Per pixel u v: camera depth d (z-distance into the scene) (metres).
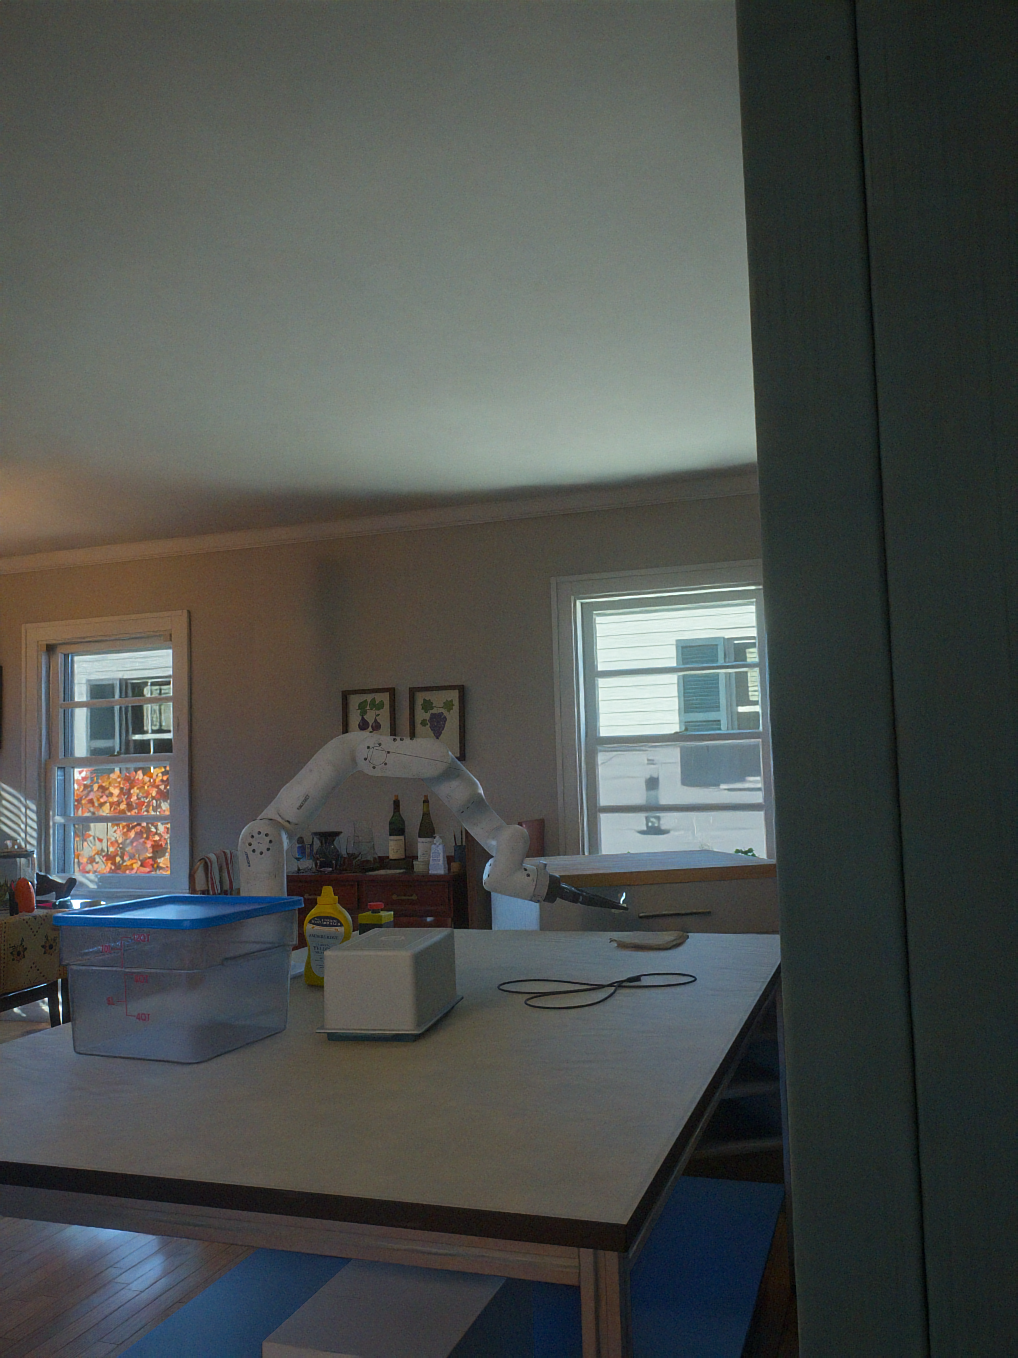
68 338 3.102
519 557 5.146
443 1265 1.082
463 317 3.041
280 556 5.560
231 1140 1.288
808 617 0.178
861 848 0.173
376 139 2.177
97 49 1.884
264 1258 2.332
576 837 4.960
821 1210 0.172
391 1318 1.632
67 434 3.953
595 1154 1.204
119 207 2.404
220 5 1.786
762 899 3.258
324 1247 1.123
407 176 2.315
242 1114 1.386
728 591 4.930
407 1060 1.623
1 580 6.125
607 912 3.149
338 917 2.224
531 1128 1.298
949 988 0.168
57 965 4.076
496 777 5.118
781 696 0.179
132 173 2.271
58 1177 1.217
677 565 4.903
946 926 0.169
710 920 3.217
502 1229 1.055
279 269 2.721
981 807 0.168
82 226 2.481
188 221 2.473
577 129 2.164
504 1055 1.635
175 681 5.697
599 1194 1.091
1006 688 0.168
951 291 0.174
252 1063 1.633
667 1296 2.111
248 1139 1.289
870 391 0.177
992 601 0.169
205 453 4.234
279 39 1.873
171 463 4.354
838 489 0.178
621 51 1.932
